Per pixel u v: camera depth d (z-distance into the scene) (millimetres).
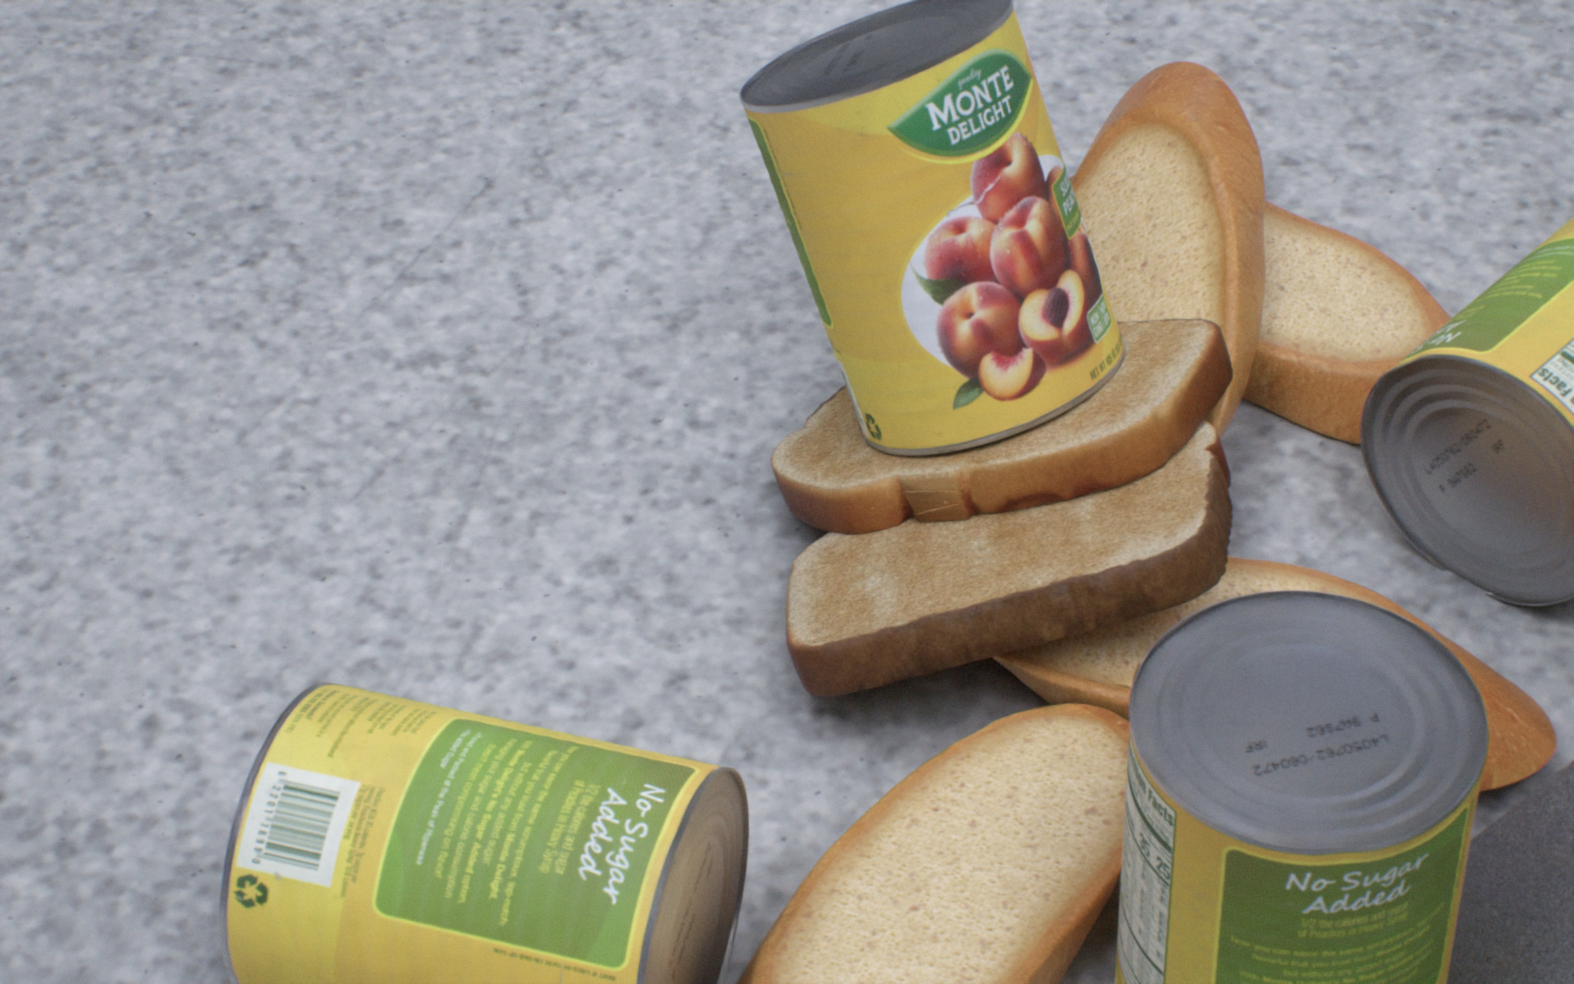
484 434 889
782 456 849
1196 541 756
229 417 898
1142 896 681
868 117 773
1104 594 759
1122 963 711
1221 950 665
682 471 874
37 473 883
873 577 798
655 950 676
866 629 773
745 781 788
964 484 803
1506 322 797
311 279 943
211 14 1048
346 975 693
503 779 690
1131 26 1026
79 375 914
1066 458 791
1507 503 804
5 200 976
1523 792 777
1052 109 994
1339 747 655
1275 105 991
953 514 809
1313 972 662
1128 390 807
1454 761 652
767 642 824
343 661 824
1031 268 795
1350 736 657
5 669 827
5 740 808
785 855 769
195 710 813
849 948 722
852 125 775
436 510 866
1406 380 806
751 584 840
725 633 827
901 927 726
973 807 752
